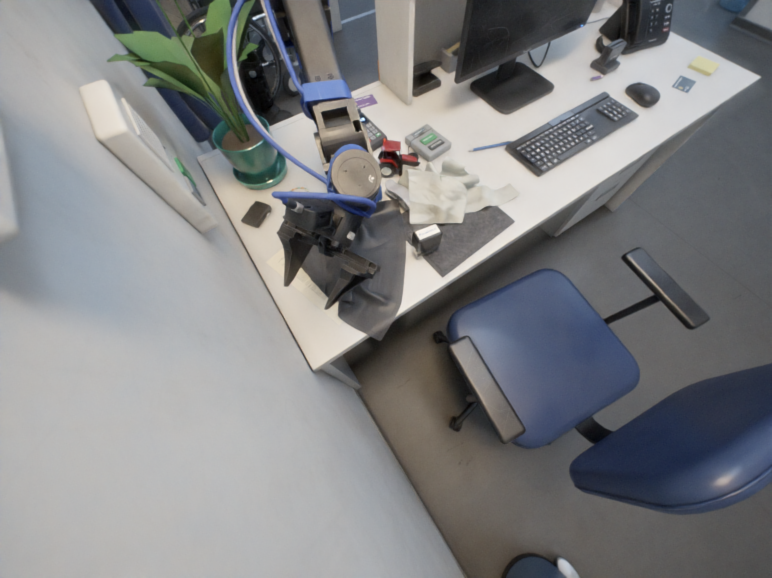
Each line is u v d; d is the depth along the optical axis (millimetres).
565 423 801
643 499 419
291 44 506
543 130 881
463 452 1186
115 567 99
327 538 250
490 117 934
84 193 215
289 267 452
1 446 90
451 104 962
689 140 1927
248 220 751
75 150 239
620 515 1096
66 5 499
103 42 609
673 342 1368
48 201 174
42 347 120
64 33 396
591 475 538
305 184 821
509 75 990
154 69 563
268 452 243
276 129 918
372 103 965
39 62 273
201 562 129
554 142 858
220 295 361
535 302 949
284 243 442
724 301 1452
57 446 104
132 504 117
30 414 102
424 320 1420
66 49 365
